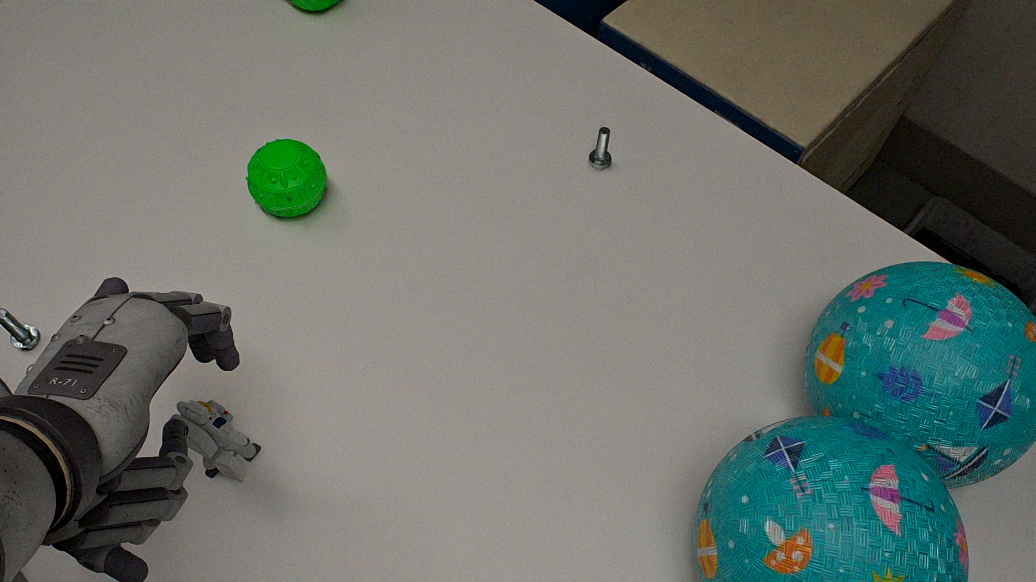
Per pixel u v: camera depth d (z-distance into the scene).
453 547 0.625
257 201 0.753
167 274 0.750
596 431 0.678
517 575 0.615
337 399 0.688
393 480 0.652
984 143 1.702
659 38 1.251
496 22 0.947
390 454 0.663
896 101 1.523
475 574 0.614
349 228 0.783
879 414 0.561
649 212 0.803
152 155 0.827
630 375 0.707
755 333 0.733
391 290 0.747
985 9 1.524
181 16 0.941
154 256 0.761
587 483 0.654
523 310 0.739
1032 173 1.665
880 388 0.557
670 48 1.239
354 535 0.627
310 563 0.615
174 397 0.685
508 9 0.960
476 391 0.695
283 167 0.732
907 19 1.292
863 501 0.474
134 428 0.386
